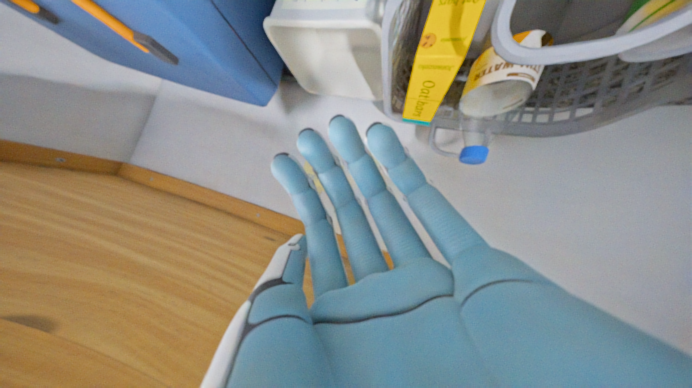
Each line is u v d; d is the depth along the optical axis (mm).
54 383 92
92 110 462
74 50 437
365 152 85
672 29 118
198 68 286
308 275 223
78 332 110
